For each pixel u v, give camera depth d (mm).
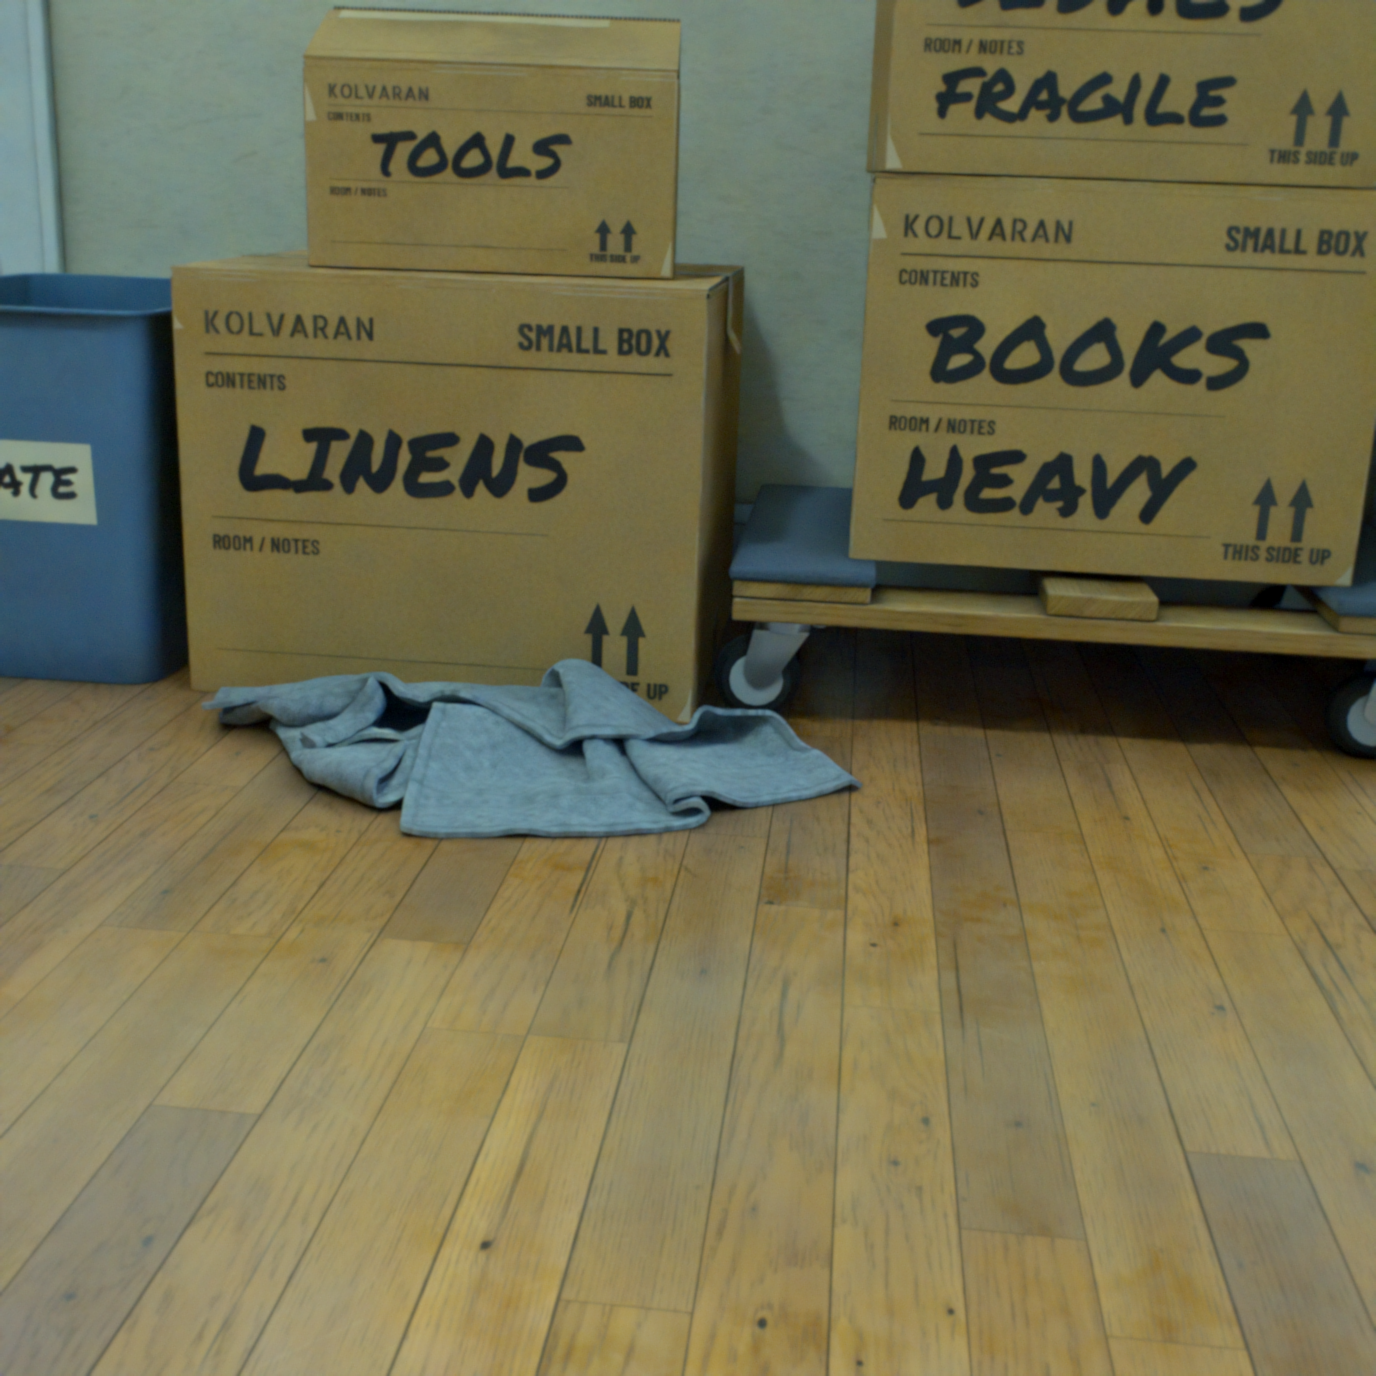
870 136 1598
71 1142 816
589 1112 859
